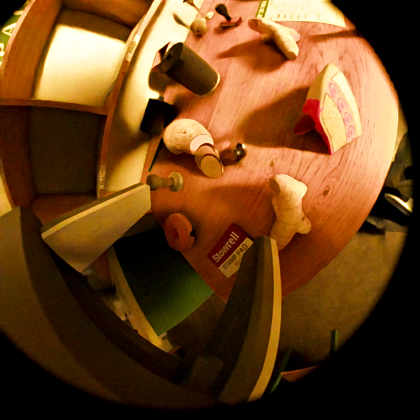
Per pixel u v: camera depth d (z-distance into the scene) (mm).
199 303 431
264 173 179
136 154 476
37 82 152
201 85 212
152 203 464
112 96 206
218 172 234
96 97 287
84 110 186
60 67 173
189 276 570
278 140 158
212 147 223
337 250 78
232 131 221
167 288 476
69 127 280
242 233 192
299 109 124
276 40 97
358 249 217
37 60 113
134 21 175
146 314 333
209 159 228
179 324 1498
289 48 88
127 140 425
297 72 109
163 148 405
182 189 334
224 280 224
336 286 255
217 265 227
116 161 438
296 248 129
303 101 116
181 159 337
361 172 60
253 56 159
